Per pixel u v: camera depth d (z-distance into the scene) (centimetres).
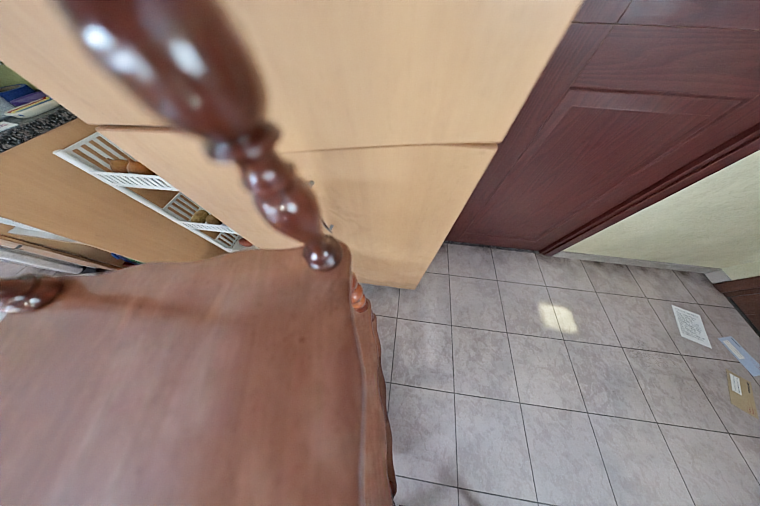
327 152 29.7
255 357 16.0
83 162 54.2
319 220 13.8
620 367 83.8
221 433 13.3
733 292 97.9
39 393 14.6
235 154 7.5
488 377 83.5
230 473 12.2
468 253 119.2
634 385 79.9
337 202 41.2
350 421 13.7
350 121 20.7
